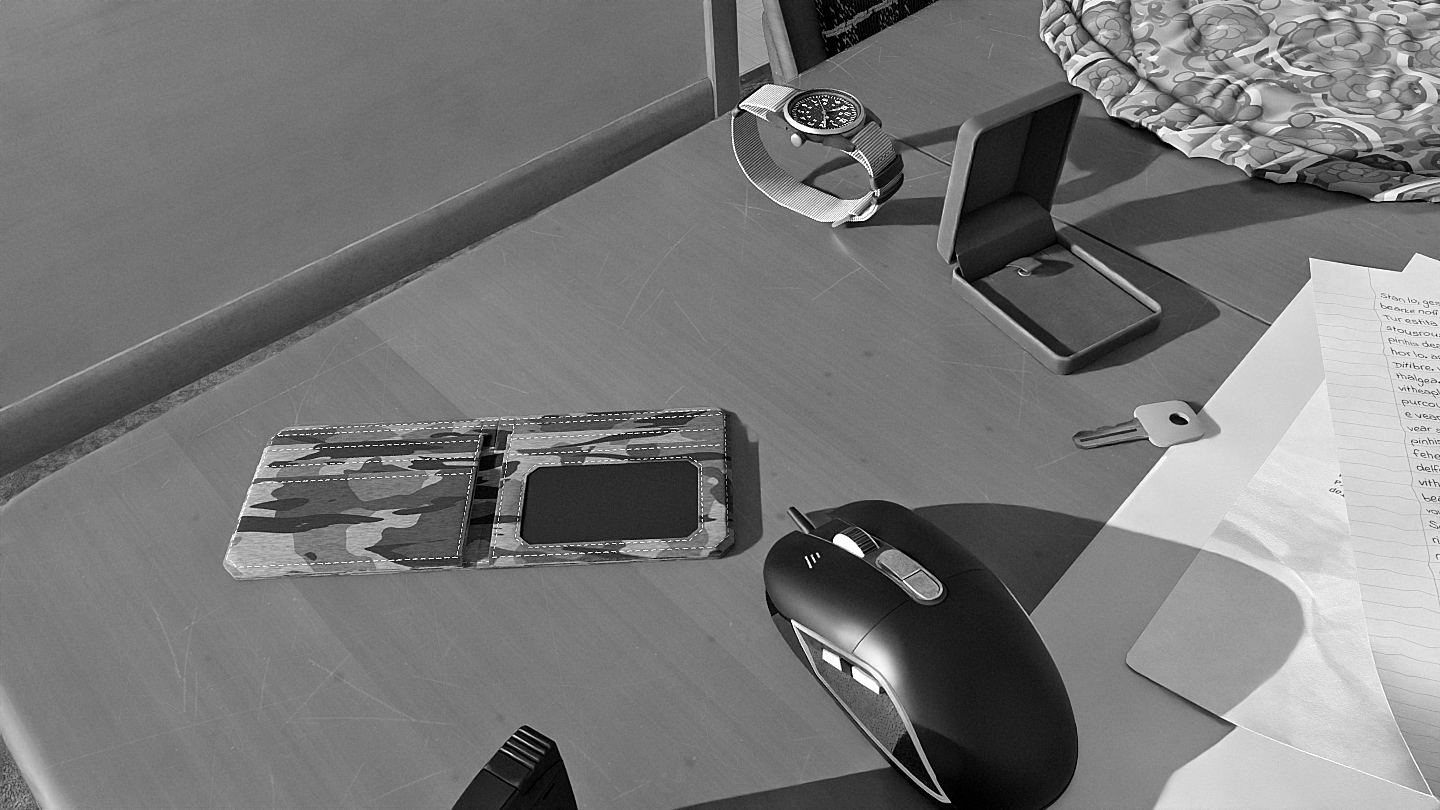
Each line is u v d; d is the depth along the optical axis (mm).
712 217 579
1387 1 691
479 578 430
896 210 577
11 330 1431
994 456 461
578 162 1865
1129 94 632
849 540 396
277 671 406
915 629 357
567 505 448
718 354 509
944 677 350
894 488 452
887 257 551
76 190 1394
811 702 388
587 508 446
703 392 493
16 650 418
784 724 383
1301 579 411
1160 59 656
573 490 453
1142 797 358
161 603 429
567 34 1738
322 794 373
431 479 458
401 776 376
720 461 459
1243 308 515
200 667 409
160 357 1566
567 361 511
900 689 353
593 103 1839
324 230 1643
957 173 493
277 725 391
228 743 388
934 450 464
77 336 1489
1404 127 599
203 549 446
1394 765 349
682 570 429
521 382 503
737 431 477
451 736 386
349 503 451
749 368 502
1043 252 538
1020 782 347
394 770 378
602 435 474
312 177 1588
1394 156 580
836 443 469
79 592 434
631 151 1927
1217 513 434
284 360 520
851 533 398
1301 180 572
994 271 531
